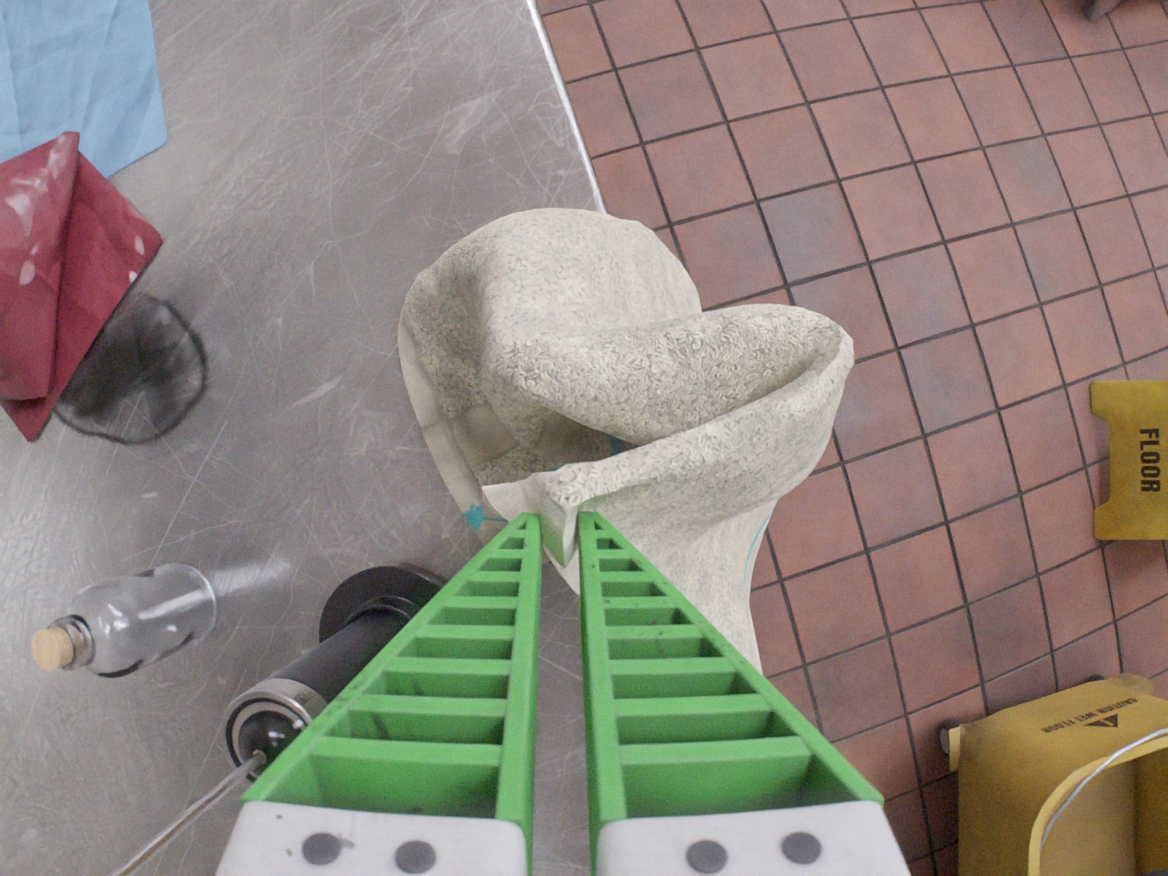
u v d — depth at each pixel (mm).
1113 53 1196
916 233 1203
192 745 306
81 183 310
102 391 312
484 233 248
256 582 307
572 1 1235
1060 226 1194
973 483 1189
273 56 313
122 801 307
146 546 309
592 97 1229
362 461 306
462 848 69
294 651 305
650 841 71
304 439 307
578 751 300
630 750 86
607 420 198
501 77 309
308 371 308
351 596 296
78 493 311
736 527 321
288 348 309
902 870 66
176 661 307
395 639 109
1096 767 770
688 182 1219
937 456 1193
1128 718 877
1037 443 1186
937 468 1193
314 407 308
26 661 311
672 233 1222
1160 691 1162
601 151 1226
